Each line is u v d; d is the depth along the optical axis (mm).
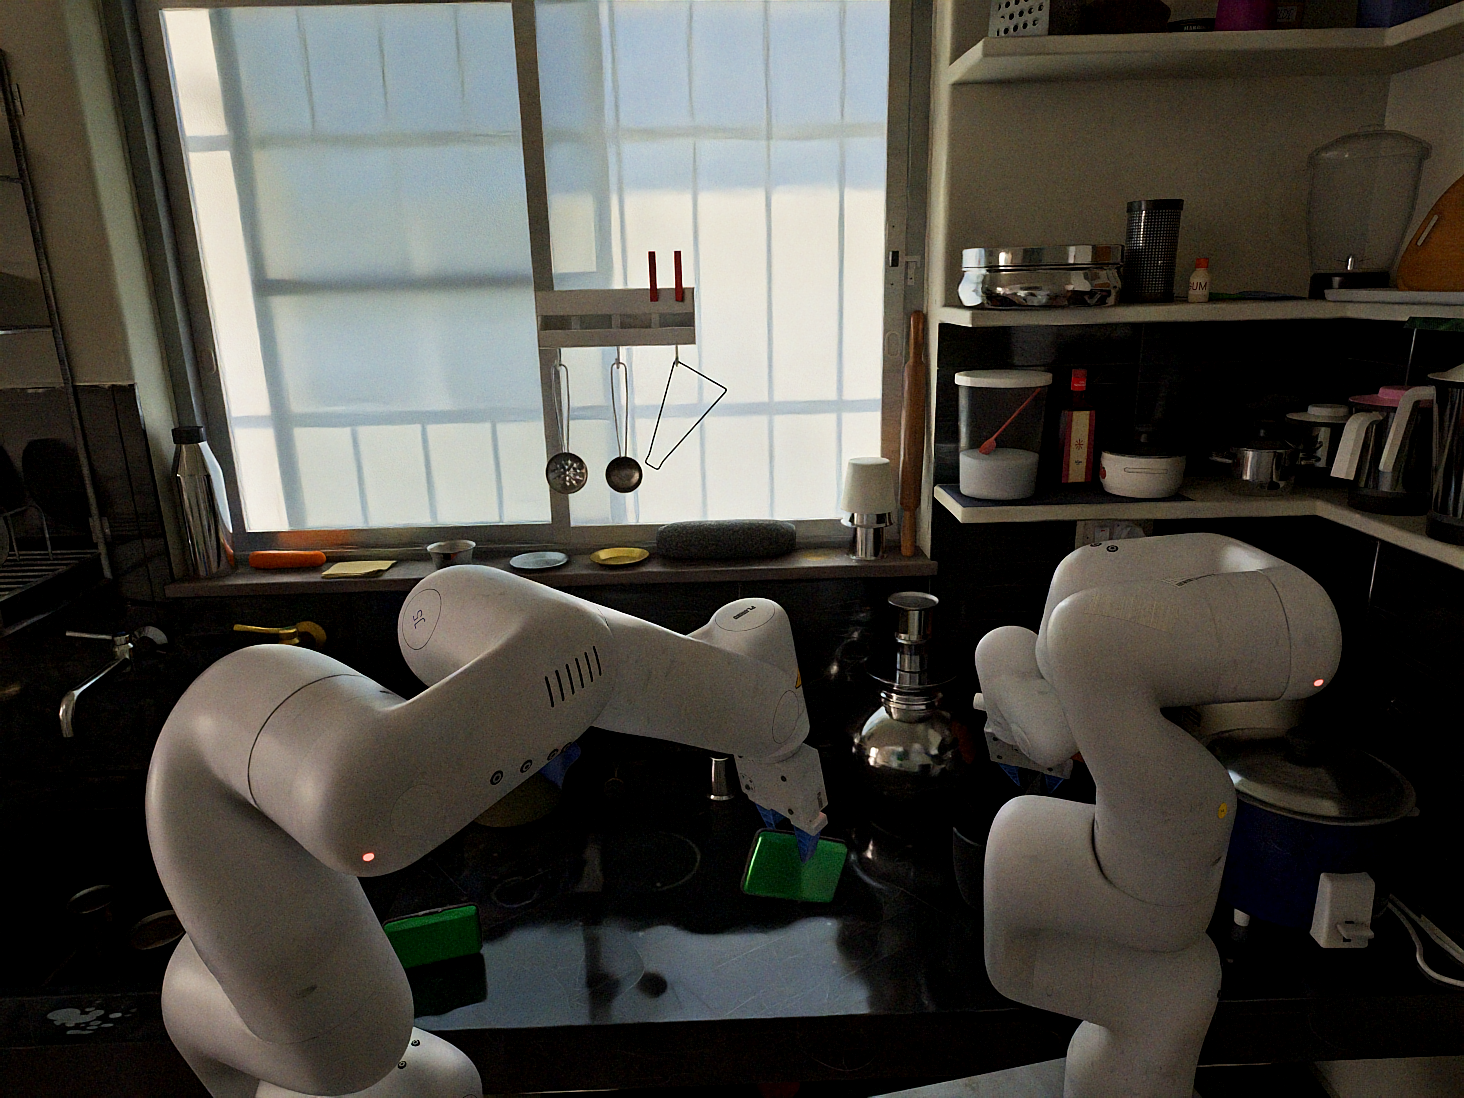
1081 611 607
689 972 1097
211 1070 610
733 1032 1029
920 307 1497
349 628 1520
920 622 1365
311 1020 523
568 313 1424
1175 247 1297
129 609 1502
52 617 1503
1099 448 1472
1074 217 1380
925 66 1402
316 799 435
